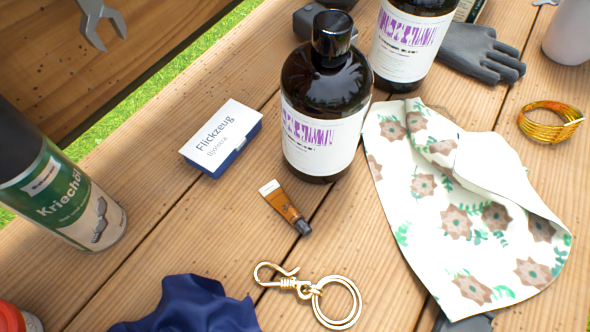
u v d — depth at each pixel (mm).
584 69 437
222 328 253
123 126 380
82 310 278
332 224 320
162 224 318
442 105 401
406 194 336
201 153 337
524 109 391
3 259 299
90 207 261
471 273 293
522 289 284
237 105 372
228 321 261
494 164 329
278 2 509
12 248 305
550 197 337
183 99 403
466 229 316
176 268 296
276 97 406
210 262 299
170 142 369
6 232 313
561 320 276
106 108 514
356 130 277
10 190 202
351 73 238
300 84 239
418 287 289
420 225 318
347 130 266
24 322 247
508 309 280
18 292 284
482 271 295
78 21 261
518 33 475
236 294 285
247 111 367
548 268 295
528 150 367
